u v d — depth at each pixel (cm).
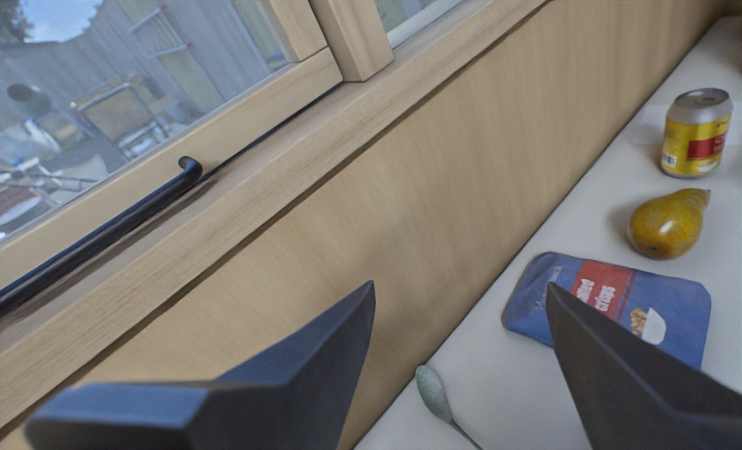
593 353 8.4
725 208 48.3
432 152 38.4
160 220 25.2
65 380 23.5
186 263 24.0
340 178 32.1
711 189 51.2
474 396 42.6
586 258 46.8
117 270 21.9
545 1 43.1
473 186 44.5
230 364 30.5
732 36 75.8
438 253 43.9
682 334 37.3
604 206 55.9
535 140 50.5
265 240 29.3
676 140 50.7
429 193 39.9
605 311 40.3
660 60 70.5
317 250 32.7
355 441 44.2
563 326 10.0
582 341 8.9
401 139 35.2
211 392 5.5
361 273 36.9
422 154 37.5
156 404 5.4
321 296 34.5
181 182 22.6
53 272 20.0
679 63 77.5
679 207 42.3
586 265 45.7
